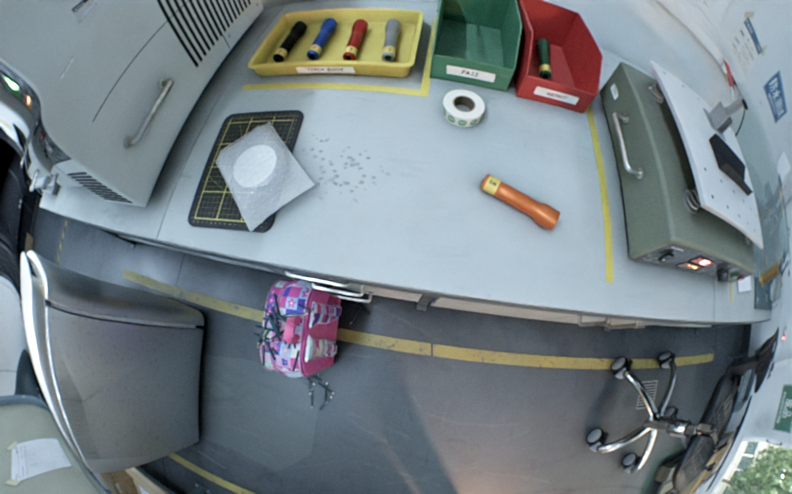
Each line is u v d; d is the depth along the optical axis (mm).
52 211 450
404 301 1176
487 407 1057
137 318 710
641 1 339
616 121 380
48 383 178
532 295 386
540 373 1088
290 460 991
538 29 503
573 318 840
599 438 911
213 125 473
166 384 821
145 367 721
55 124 126
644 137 342
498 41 526
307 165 442
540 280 391
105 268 1212
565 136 459
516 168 439
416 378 1094
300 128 462
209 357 1104
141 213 426
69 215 436
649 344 1096
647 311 374
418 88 485
